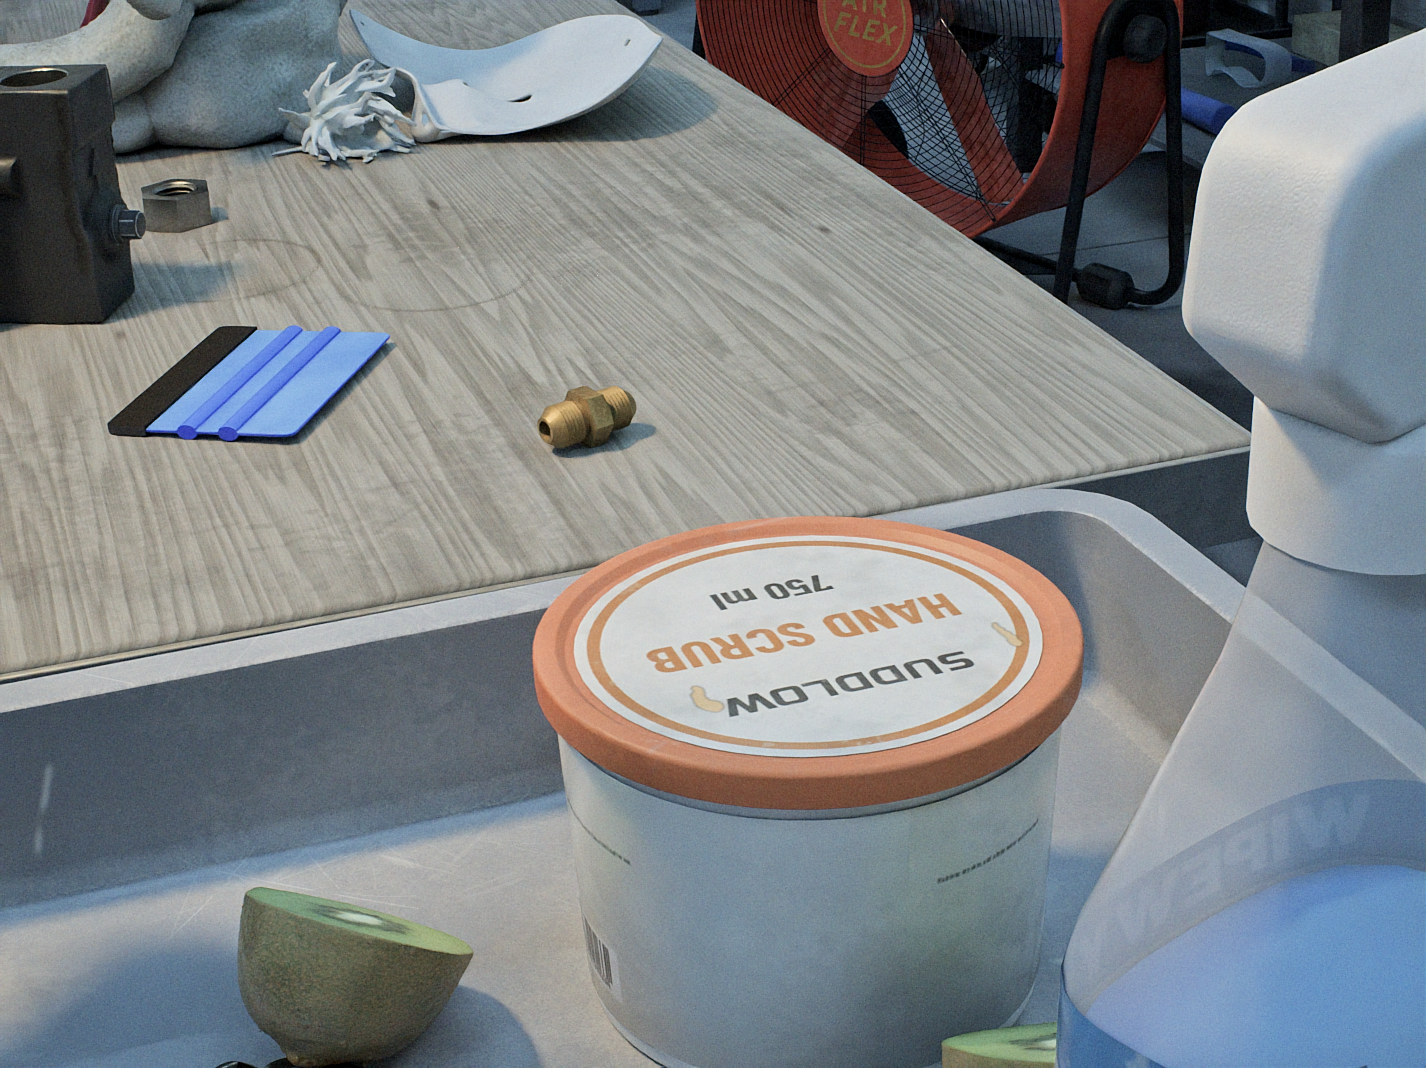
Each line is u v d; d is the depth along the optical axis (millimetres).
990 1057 450
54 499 774
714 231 1004
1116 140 2883
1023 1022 529
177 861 599
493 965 556
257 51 1132
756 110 1178
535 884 587
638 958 506
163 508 764
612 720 479
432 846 605
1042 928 532
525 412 828
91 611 698
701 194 1053
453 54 1245
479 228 1019
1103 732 646
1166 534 634
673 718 482
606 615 524
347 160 1124
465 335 900
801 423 811
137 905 582
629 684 495
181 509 763
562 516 749
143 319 931
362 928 501
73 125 888
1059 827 603
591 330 900
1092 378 840
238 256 998
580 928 569
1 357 898
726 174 1079
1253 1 4135
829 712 482
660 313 914
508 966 556
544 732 626
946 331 887
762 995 492
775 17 3237
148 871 595
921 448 788
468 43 1331
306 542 737
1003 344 873
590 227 1015
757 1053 500
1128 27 2729
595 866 507
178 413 830
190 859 599
